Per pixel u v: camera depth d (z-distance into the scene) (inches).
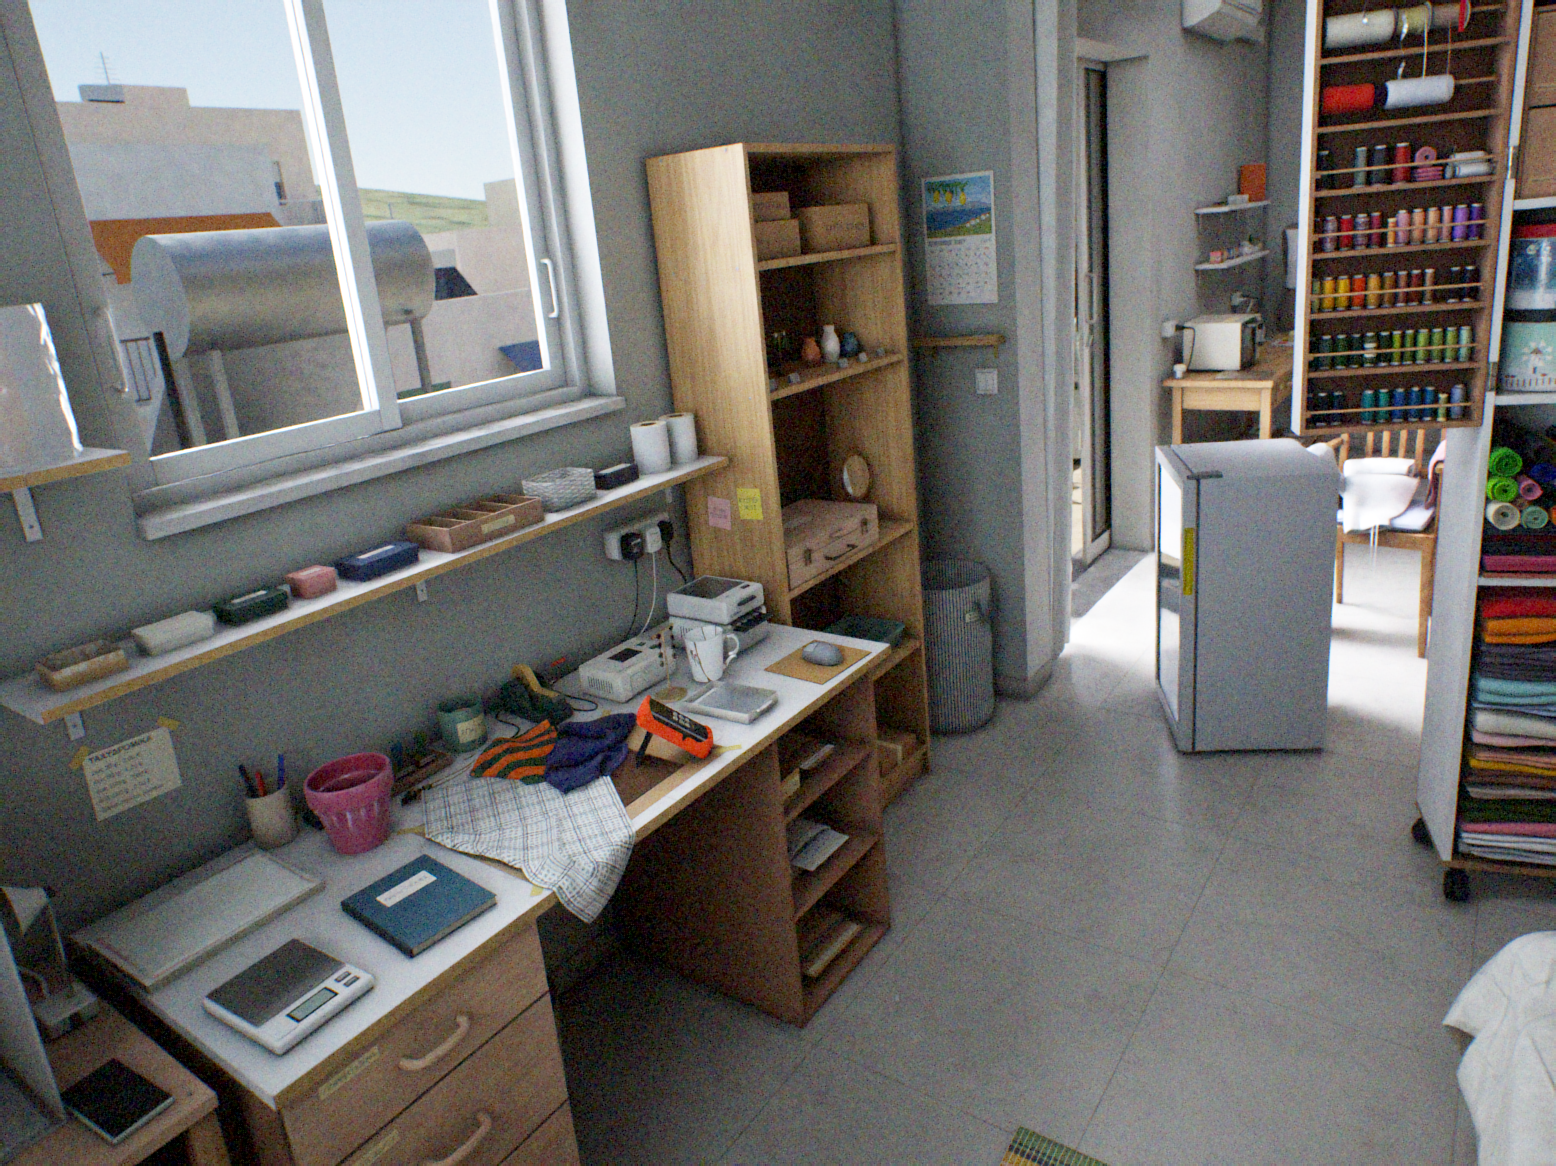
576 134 92.80
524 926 62.35
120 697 65.53
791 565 103.99
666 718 76.32
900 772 126.21
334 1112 52.89
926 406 146.17
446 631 85.30
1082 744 135.38
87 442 62.77
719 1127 82.73
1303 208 86.63
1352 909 99.81
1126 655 160.15
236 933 61.39
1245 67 235.58
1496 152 82.28
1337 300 88.33
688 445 99.56
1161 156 190.70
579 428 95.28
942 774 131.68
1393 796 117.12
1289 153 256.24
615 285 97.36
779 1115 83.29
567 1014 96.70
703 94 104.90
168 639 62.15
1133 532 206.11
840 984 96.91
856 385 122.83
